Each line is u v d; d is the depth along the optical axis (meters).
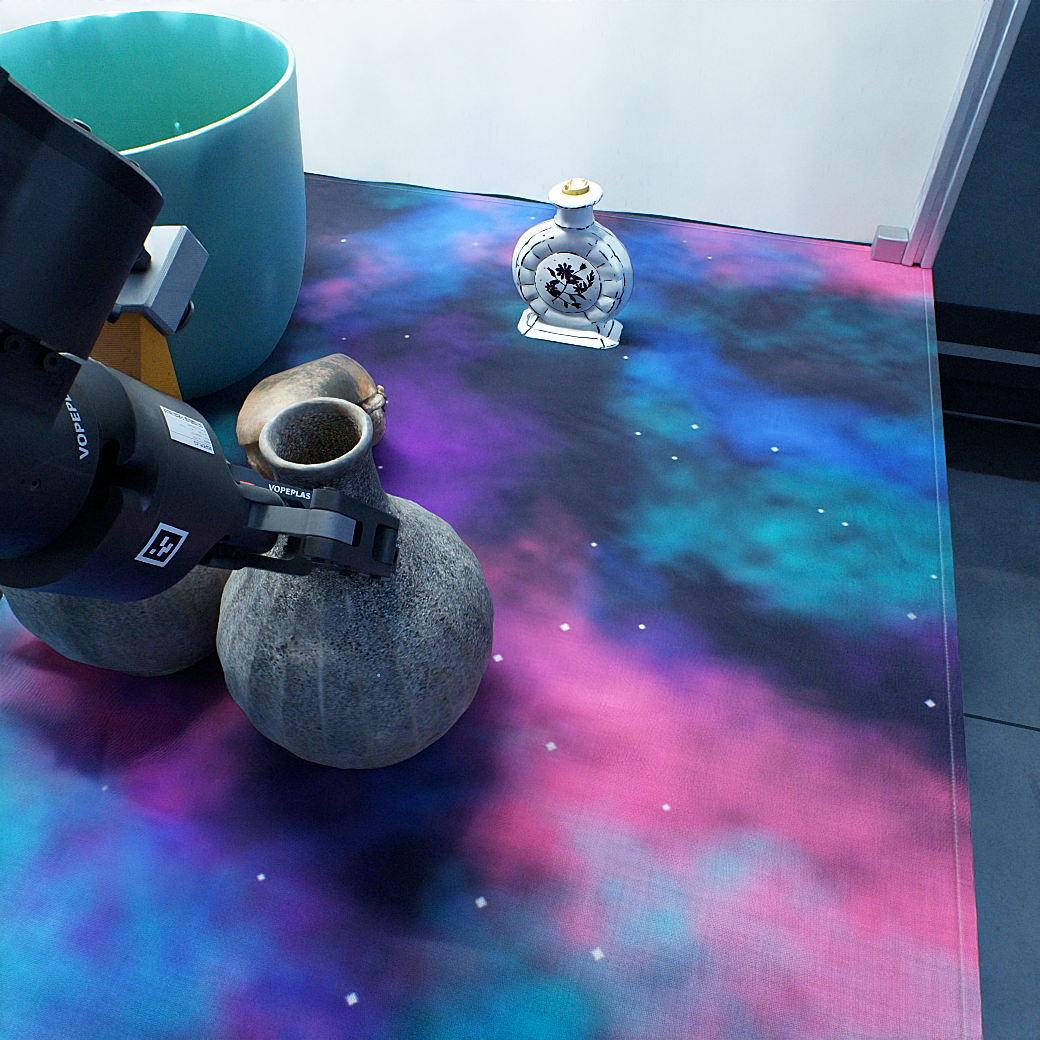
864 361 0.765
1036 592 1.511
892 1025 0.407
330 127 0.984
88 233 0.216
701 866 0.461
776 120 0.843
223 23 0.711
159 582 0.283
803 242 0.908
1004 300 1.331
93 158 0.210
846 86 0.803
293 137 0.644
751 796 0.488
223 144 0.568
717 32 0.805
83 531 0.253
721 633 0.565
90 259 0.219
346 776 0.499
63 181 0.207
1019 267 1.283
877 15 0.756
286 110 0.618
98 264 0.222
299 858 0.467
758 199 0.904
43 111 0.200
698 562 0.607
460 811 0.484
